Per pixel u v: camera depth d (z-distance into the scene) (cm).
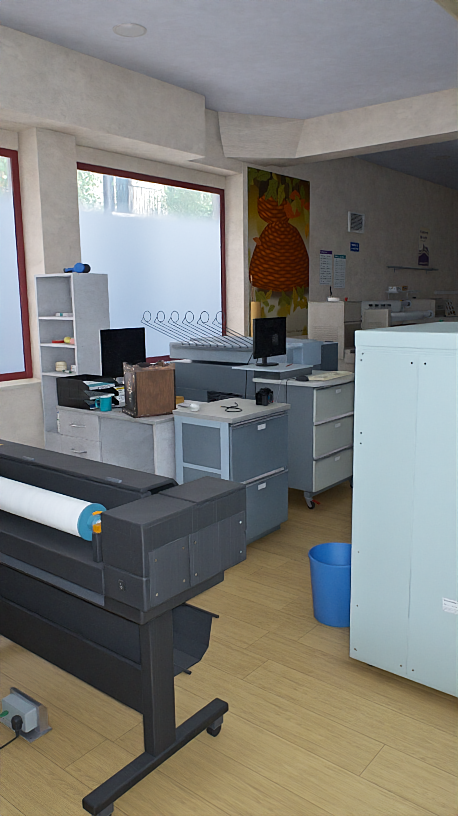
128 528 172.4
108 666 217.6
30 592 252.1
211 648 286.0
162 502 187.1
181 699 250.1
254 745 224.0
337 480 491.4
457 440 227.7
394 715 239.0
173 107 548.6
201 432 385.1
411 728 231.8
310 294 792.3
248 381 548.9
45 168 486.3
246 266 688.2
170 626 202.0
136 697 210.4
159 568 175.2
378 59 493.0
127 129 512.2
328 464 478.1
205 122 617.0
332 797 200.4
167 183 619.6
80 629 235.4
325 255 809.3
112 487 199.5
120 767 214.3
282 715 239.8
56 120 461.1
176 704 247.0
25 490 208.8
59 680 263.5
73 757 219.3
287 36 447.0
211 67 505.8
